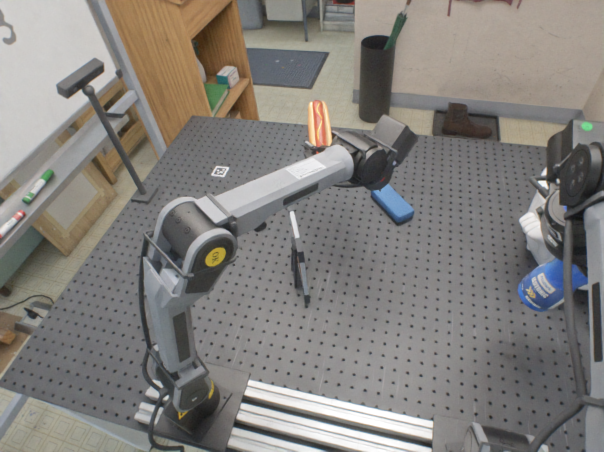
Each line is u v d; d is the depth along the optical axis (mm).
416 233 964
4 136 990
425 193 1052
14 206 1048
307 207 1049
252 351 793
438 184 1072
